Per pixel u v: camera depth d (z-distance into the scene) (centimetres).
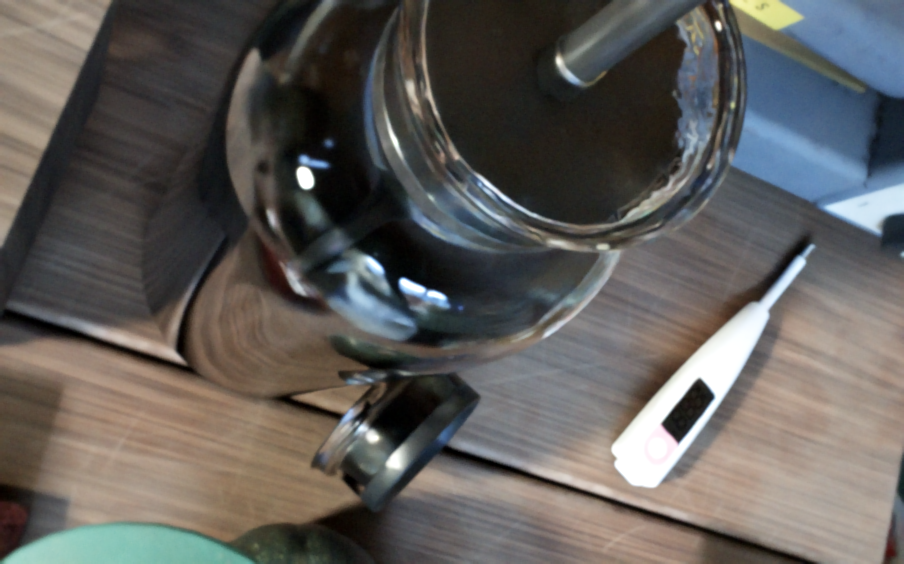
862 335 48.3
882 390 48.4
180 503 36.2
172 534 8.9
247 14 38.7
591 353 42.8
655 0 14.2
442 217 18.0
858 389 47.9
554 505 41.6
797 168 43.7
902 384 48.9
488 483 40.6
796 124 42.0
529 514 41.2
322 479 38.2
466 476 40.3
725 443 44.9
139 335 36.2
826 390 47.2
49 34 26.1
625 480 42.9
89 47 26.4
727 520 44.6
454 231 18.3
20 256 32.0
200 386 36.9
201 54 37.9
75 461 35.1
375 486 34.2
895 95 40.7
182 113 37.5
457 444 40.4
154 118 37.1
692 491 44.1
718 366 43.8
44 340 35.1
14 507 33.5
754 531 45.0
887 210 44.7
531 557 41.0
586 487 42.4
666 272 44.6
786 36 41.8
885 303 48.9
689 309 44.8
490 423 40.9
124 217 36.4
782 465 45.9
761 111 41.4
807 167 43.4
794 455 46.2
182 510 36.2
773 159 43.5
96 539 8.9
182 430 36.5
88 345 35.6
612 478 42.7
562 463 41.9
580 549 41.9
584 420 42.4
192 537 8.9
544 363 42.0
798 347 46.8
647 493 43.2
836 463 47.0
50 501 34.7
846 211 45.9
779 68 41.9
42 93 25.9
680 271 44.8
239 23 38.6
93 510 35.2
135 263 36.4
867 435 47.8
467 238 18.3
